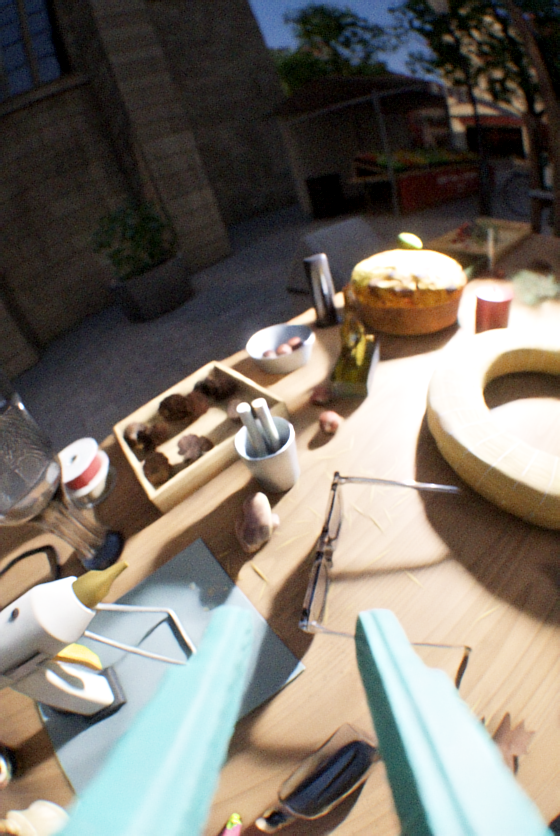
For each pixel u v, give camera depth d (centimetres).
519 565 21.3
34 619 13.3
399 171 417.4
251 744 17.0
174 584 28.8
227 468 39.3
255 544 27.7
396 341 50.2
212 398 49.6
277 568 28.1
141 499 39.1
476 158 536.4
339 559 27.2
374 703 5.7
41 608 13.8
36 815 7.4
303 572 27.1
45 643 13.2
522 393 34.6
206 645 6.9
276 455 29.9
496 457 24.3
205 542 32.1
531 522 22.4
